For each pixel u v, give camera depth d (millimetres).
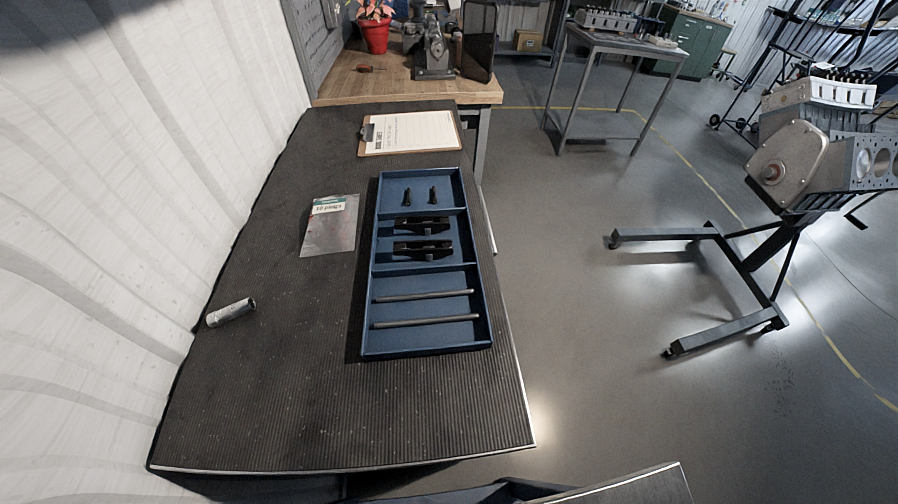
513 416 311
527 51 3575
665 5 3346
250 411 303
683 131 2753
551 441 1040
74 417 193
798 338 1264
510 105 2882
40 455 166
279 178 579
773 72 4308
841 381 1088
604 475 962
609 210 1886
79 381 200
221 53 448
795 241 1111
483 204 648
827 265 1614
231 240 478
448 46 1192
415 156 633
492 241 578
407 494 932
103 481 206
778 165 785
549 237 1712
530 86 3247
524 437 298
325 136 687
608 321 1362
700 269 1577
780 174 781
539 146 2379
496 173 2112
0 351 151
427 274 427
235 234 490
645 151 2421
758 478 888
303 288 411
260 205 525
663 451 999
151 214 312
